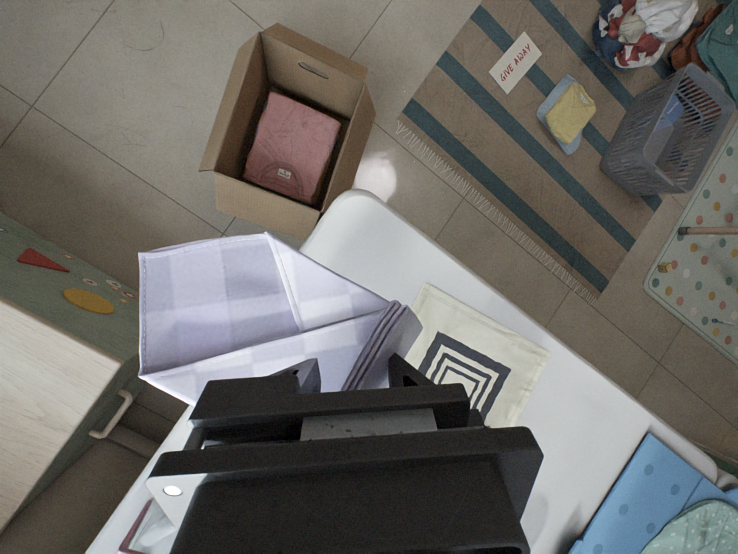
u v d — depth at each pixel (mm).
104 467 874
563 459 459
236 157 931
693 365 1500
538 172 1243
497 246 1240
